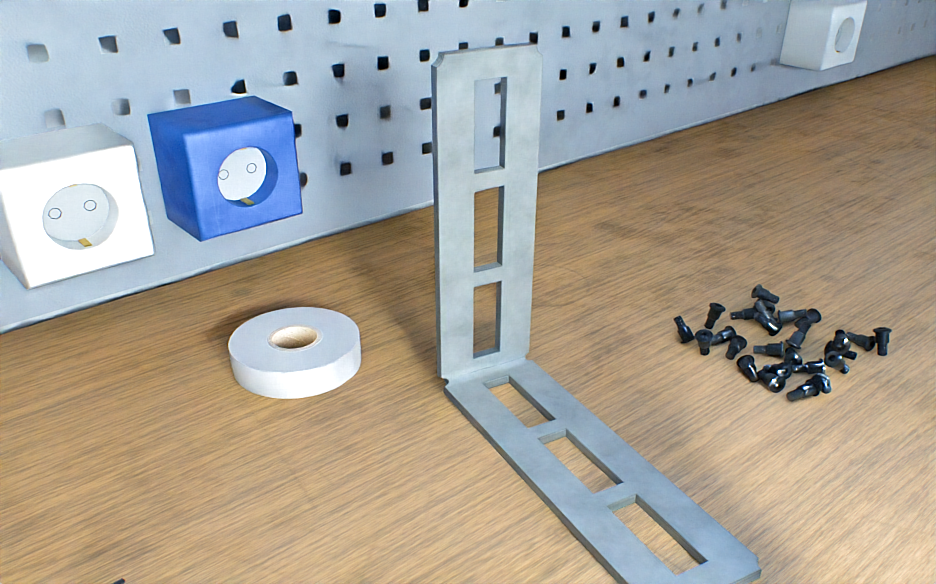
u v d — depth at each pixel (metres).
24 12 0.451
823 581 0.364
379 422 0.461
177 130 0.487
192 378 0.496
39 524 0.389
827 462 0.435
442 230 0.436
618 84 0.796
